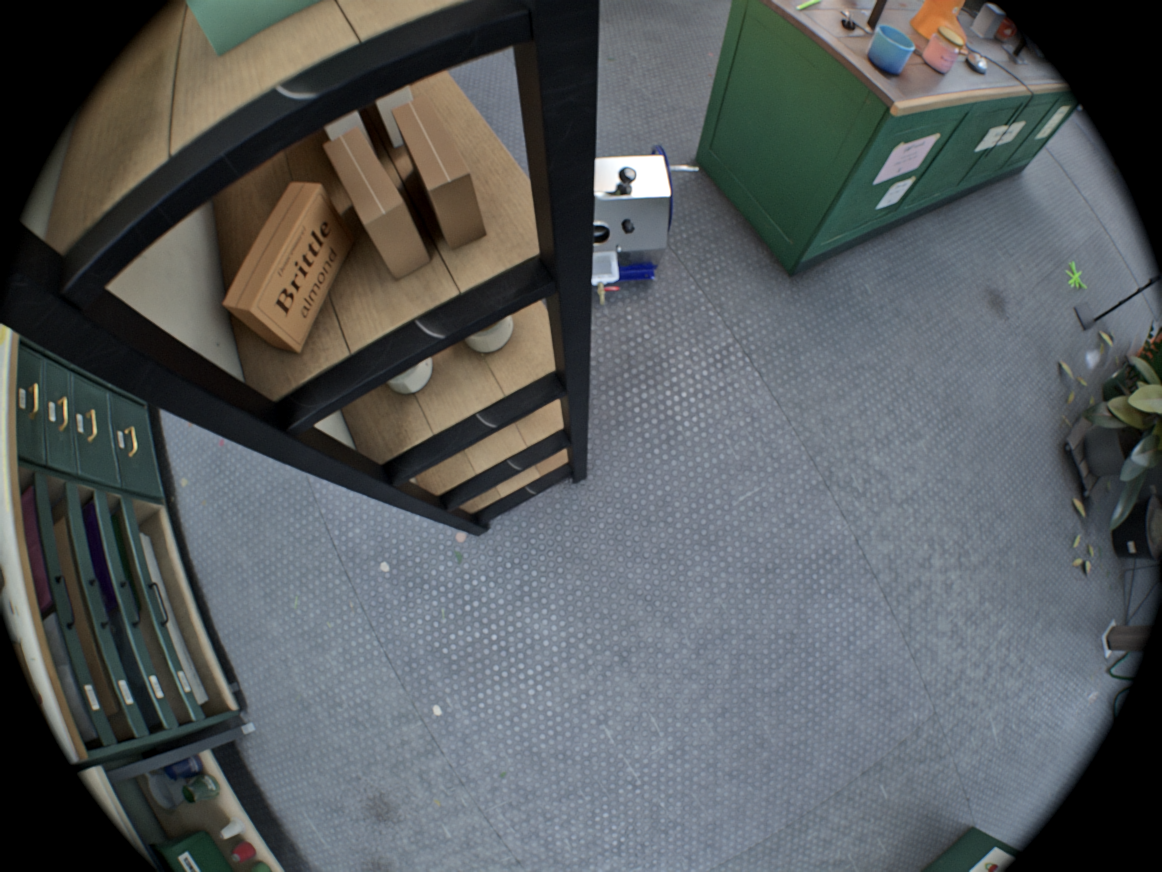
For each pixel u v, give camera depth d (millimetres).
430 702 1481
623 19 2234
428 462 785
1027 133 1501
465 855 1343
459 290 501
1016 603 1508
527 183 529
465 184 428
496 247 509
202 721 1155
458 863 1333
